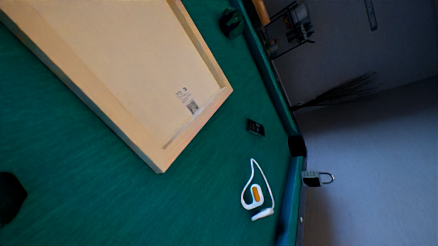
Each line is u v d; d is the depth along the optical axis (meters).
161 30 0.266
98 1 0.197
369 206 1.286
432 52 2.292
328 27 2.684
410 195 1.219
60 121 0.145
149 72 0.227
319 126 2.726
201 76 0.318
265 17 0.529
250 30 0.540
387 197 1.281
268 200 0.409
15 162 0.120
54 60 0.139
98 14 0.193
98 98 0.157
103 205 0.154
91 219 0.145
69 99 0.154
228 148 0.333
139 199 0.179
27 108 0.132
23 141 0.126
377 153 1.692
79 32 0.172
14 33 0.136
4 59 0.129
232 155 0.337
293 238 0.378
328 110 3.085
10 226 0.112
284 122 0.658
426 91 2.199
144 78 0.219
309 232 1.328
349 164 1.739
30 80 0.137
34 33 0.133
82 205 0.142
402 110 2.093
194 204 0.234
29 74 0.137
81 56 0.168
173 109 0.244
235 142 0.359
